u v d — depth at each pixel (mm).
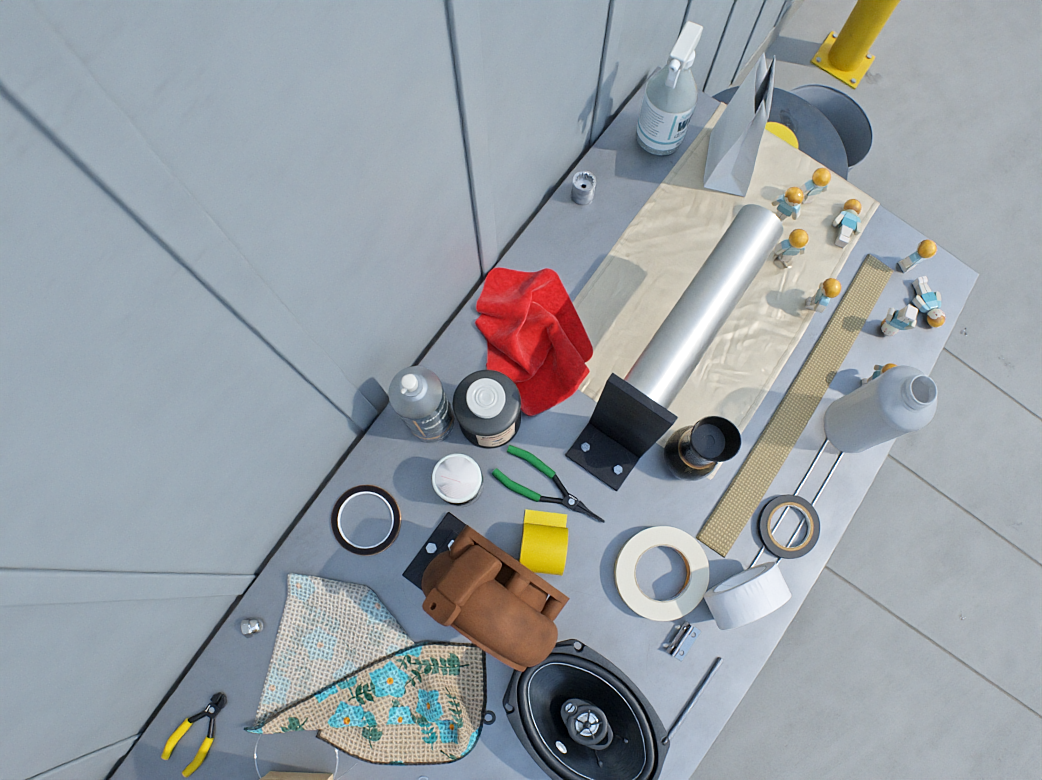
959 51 2274
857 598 1832
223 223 483
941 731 1743
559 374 1025
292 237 574
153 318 475
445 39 583
